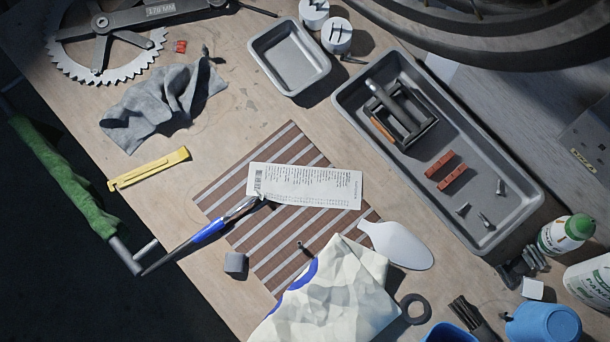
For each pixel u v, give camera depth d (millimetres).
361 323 835
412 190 903
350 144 922
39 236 1806
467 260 877
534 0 602
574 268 834
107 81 944
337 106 900
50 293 1765
